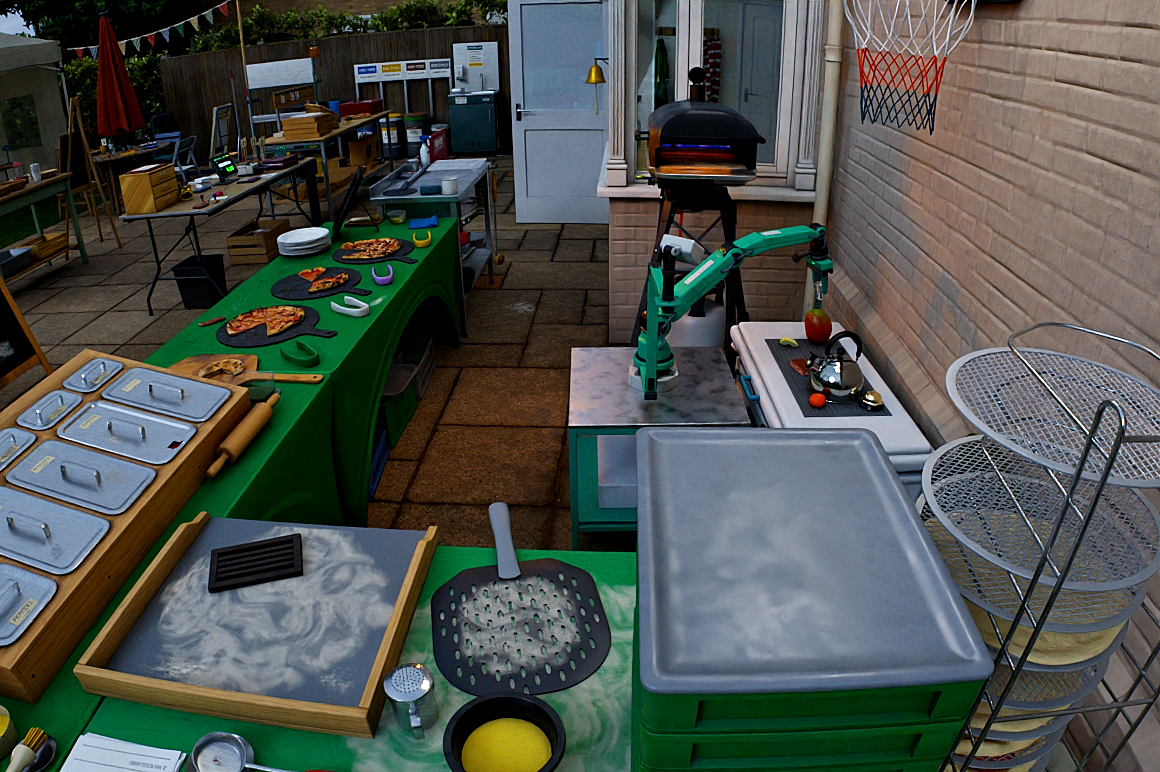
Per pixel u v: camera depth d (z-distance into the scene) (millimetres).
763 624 606
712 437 881
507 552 1397
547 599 1302
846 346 2708
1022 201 1730
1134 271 1275
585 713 1077
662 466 827
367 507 2551
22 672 988
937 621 595
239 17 8348
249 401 1856
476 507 2757
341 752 997
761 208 3678
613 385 2480
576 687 1124
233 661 1128
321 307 2635
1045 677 734
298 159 5669
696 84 3023
